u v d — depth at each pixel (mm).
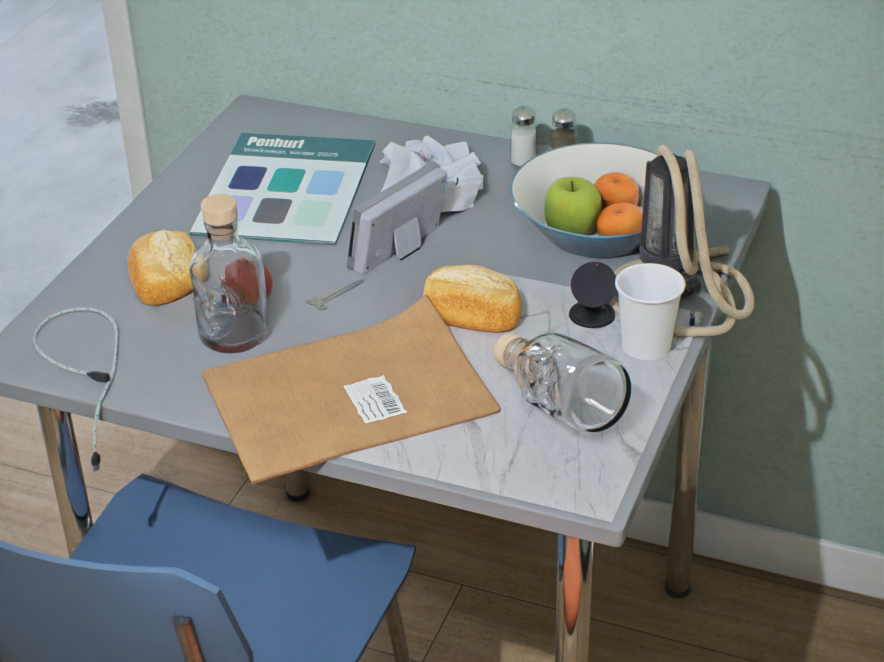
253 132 2405
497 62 2336
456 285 1980
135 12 2534
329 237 2156
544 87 2329
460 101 2397
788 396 2470
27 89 4145
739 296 2403
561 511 1720
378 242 2075
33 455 2976
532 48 2301
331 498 2852
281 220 2194
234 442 1825
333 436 1826
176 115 2619
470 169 2222
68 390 1919
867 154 2196
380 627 2601
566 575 1831
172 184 2293
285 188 2261
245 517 2152
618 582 2662
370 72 2429
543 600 2635
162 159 2683
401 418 1846
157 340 1994
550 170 2202
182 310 2043
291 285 2079
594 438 1812
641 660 2525
